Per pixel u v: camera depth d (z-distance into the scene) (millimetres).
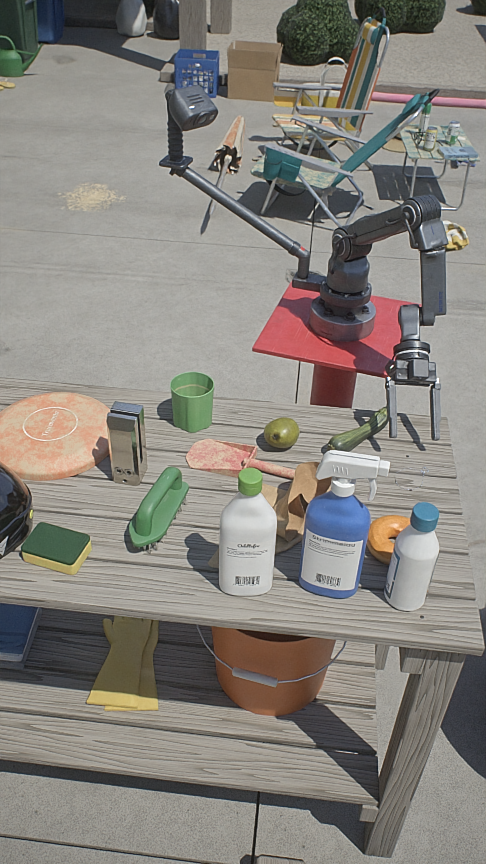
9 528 1192
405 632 1126
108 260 3775
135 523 1233
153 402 1550
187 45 6272
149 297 3497
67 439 1401
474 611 1160
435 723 1277
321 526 1080
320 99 5162
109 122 5467
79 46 7222
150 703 1631
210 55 6111
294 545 1255
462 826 1686
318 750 1564
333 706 1642
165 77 6298
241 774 1520
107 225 4096
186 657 1728
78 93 6010
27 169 4703
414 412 2870
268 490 1349
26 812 1682
